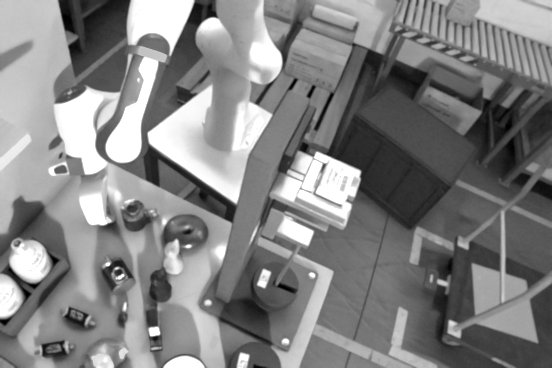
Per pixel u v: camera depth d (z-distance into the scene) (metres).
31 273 0.732
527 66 1.870
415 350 1.541
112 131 0.665
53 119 0.827
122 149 0.678
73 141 0.737
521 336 1.414
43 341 0.732
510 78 1.853
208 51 0.973
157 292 0.783
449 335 1.401
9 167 0.753
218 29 0.945
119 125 0.664
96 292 0.814
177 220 0.910
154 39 0.624
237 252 0.618
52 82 0.772
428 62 2.654
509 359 1.351
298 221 1.918
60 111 0.702
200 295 0.837
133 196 0.983
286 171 0.471
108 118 0.684
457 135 1.840
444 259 1.848
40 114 0.779
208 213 0.974
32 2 0.629
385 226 1.946
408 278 1.765
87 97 0.715
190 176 1.148
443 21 2.063
